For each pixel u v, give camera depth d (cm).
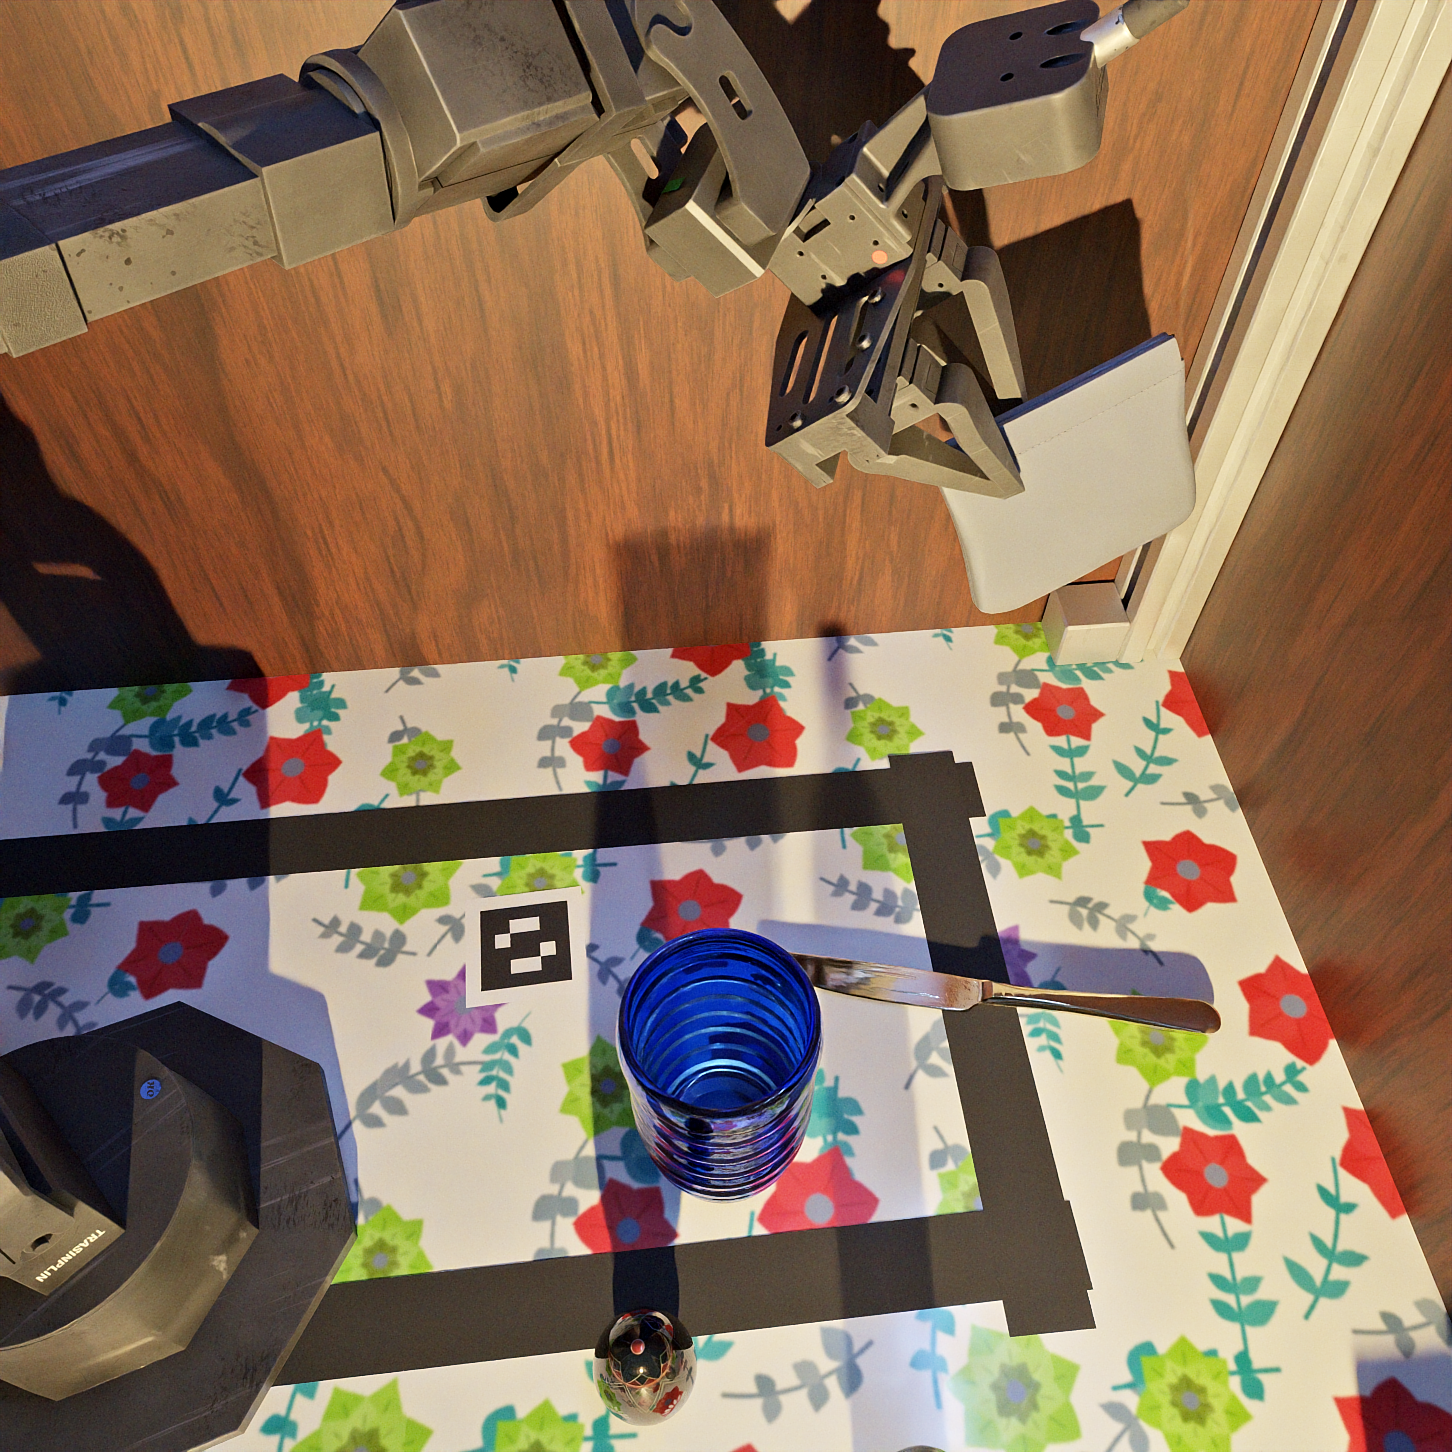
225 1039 59.4
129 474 61.3
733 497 66.2
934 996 61.0
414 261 53.4
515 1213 55.3
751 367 59.4
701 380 59.8
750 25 46.7
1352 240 52.2
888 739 71.4
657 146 41.3
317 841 67.4
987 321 45.7
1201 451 61.3
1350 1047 58.7
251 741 71.6
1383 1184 55.8
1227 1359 51.4
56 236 26.9
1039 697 73.2
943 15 47.0
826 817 68.1
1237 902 64.7
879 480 66.1
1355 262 53.1
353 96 30.9
